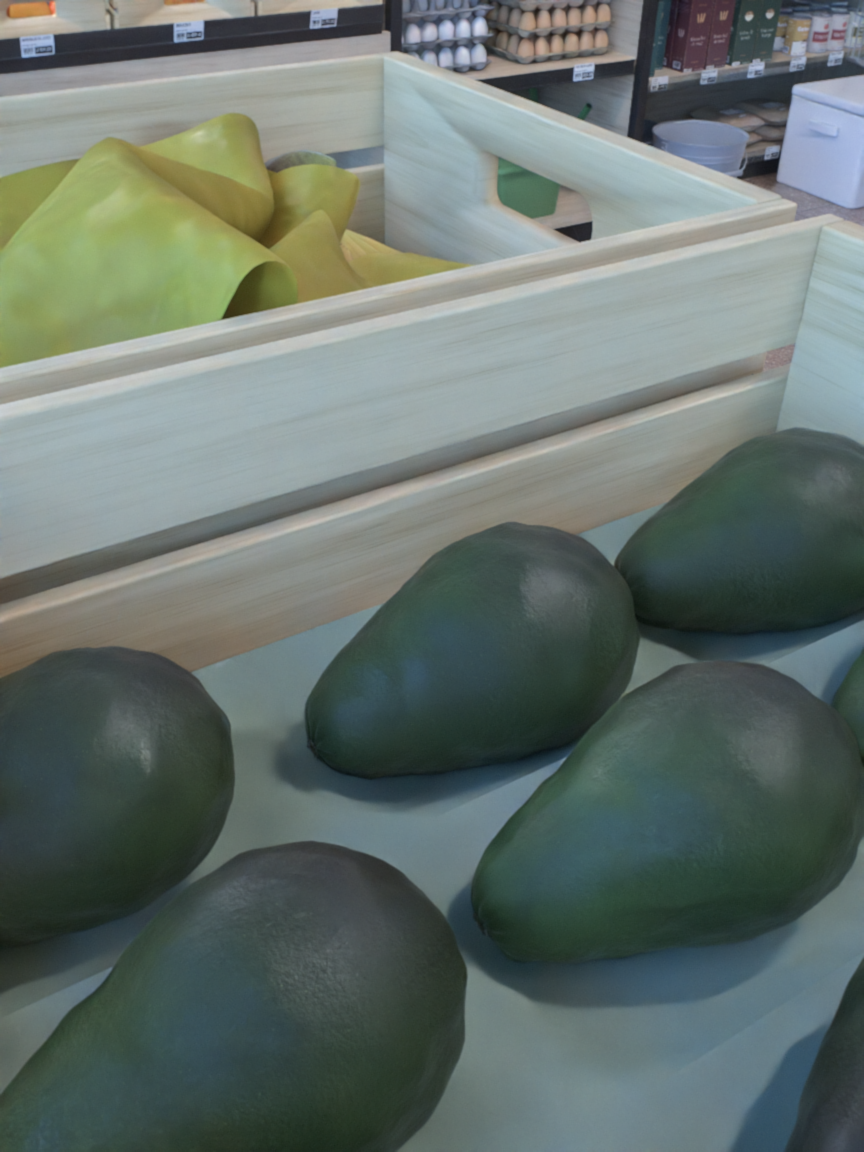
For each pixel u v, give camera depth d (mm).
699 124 3473
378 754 310
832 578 362
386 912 224
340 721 308
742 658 383
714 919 262
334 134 642
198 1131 204
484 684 306
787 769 260
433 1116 254
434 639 309
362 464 361
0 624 320
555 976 284
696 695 273
